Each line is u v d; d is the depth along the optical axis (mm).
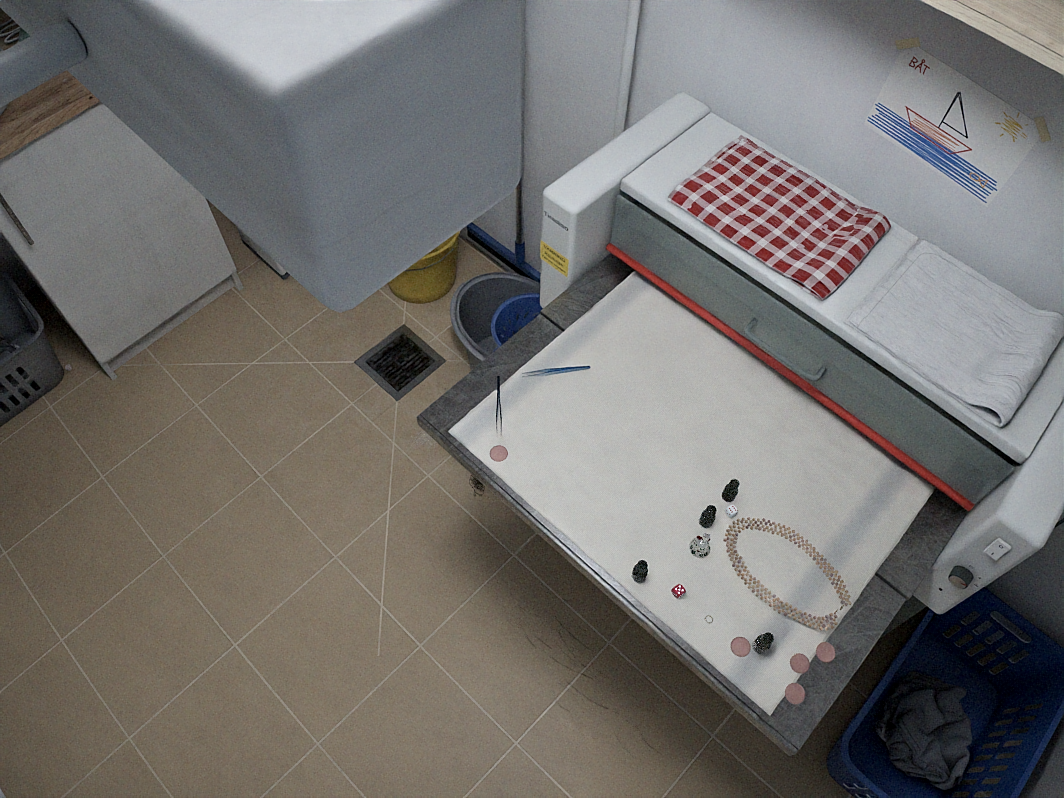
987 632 1815
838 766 1672
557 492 1263
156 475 2169
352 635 1950
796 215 1332
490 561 2063
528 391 1363
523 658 1931
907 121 1254
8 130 1621
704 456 1302
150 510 2112
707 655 1131
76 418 2259
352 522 2112
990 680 1892
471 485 2178
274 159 54
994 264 1301
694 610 1165
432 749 1811
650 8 1487
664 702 1881
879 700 1881
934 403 1249
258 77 51
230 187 66
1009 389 1120
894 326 1203
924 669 1922
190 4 55
